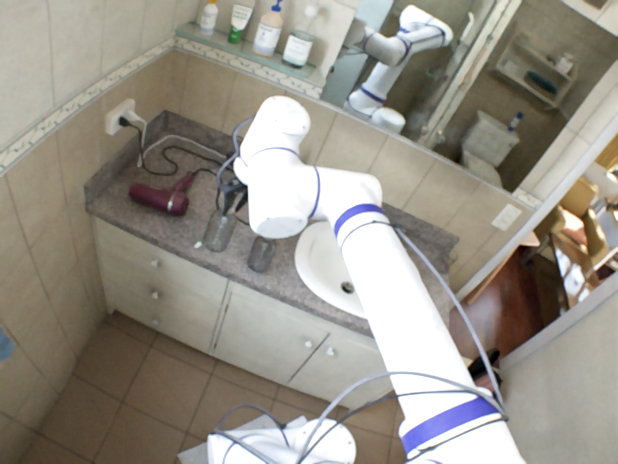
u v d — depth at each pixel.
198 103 1.470
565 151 1.198
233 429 1.636
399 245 0.610
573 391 1.590
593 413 1.418
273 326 1.415
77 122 0.948
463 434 0.360
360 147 1.436
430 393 0.405
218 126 1.524
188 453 1.475
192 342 1.708
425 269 1.520
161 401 1.605
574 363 1.667
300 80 1.309
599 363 1.503
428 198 1.509
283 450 0.575
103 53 0.910
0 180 0.710
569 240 3.056
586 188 3.167
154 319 1.660
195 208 1.341
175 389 1.670
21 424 1.128
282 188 0.654
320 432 0.839
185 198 1.259
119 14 0.882
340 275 1.532
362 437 1.797
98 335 1.694
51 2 0.627
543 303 2.736
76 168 1.047
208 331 1.589
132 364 1.670
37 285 1.031
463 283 1.775
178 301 1.480
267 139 0.699
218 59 1.319
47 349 1.208
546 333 2.048
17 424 1.100
